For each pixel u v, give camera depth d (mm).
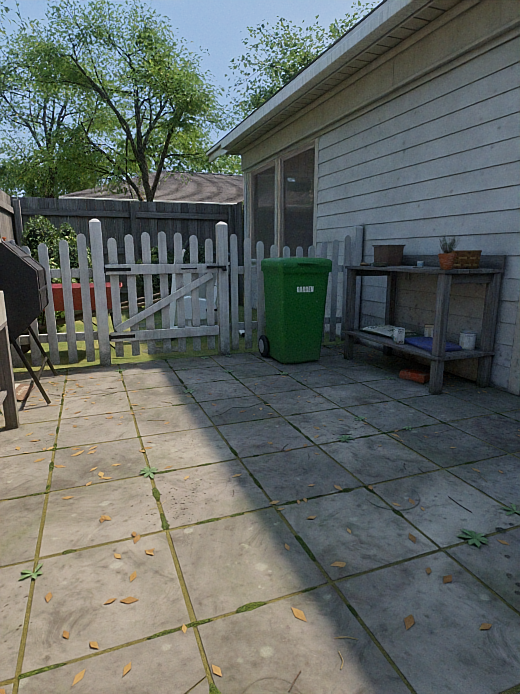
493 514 1583
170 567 1320
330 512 1599
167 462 1985
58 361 3606
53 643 1065
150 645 1057
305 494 1718
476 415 2549
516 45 2733
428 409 2649
